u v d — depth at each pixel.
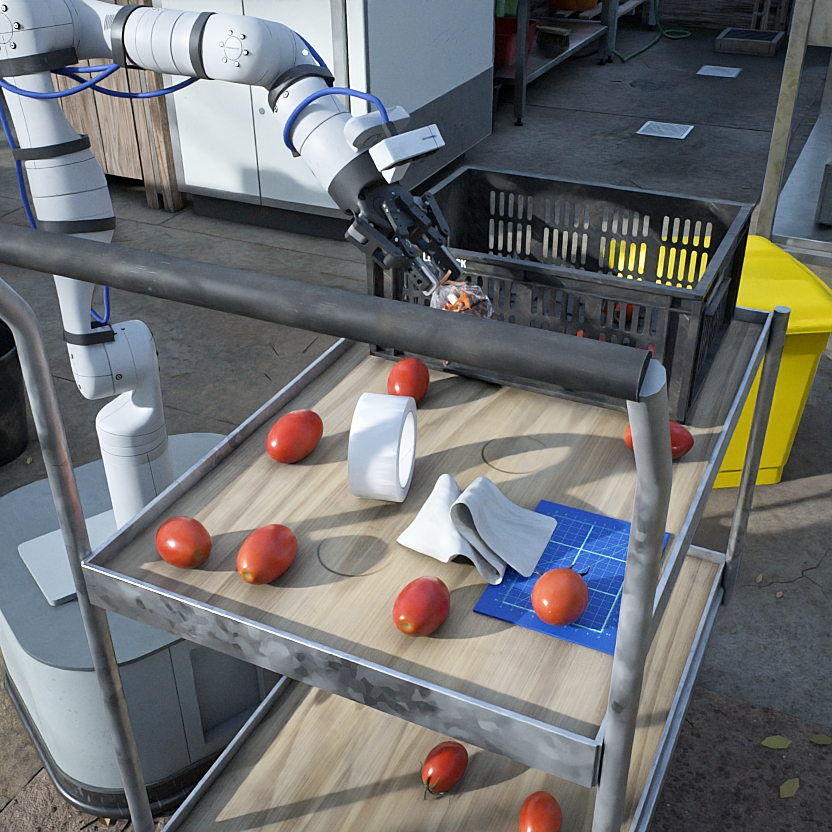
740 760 1.511
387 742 1.299
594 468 1.085
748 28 6.030
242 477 1.077
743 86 4.932
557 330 1.333
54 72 1.218
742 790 1.466
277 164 3.213
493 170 1.410
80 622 1.346
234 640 0.882
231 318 2.804
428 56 3.279
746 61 5.379
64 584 1.396
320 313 0.574
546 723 0.766
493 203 3.567
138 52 1.135
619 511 1.020
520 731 0.775
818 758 1.512
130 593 0.917
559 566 0.944
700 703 1.605
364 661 0.823
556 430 1.150
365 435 0.977
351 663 0.826
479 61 3.670
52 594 1.379
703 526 1.994
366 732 1.313
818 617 1.772
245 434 1.137
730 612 1.785
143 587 0.903
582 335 1.215
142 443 1.380
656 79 5.068
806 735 1.550
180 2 3.083
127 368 1.319
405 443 1.061
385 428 0.976
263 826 1.195
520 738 0.779
